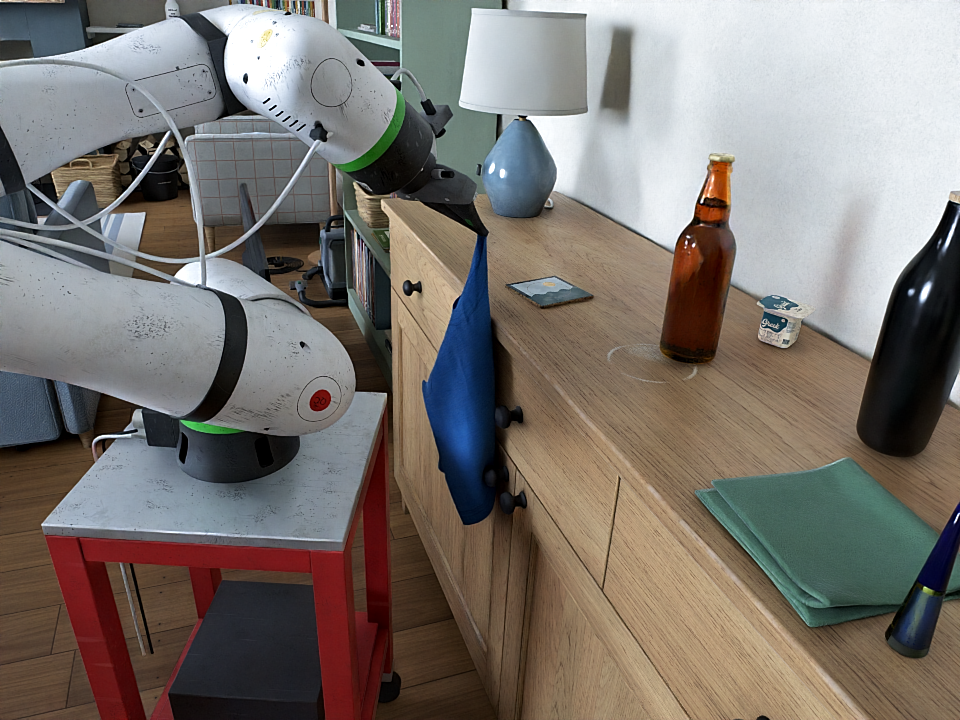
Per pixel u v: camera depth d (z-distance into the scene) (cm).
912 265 64.3
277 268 355.3
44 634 147.1
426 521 157.9
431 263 123.1
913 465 69.0
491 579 117.3
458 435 101.4
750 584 53.5
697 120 120.5
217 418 65.2
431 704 136.8
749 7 105.8
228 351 62.2
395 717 133.9
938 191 81.2
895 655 47.8
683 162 125.5
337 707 91.4
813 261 100.3
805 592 51.4
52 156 65.3
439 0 180.4
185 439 89.6
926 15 79.7
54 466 199.9
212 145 346.4
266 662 105.2
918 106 82.2
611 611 77.5
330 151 71.4
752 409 77.8
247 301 67.6
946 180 80.1
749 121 108.9
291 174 362.6
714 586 59.1
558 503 87.6
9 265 51.4
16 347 52.2
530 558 99.2
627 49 137.7
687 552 59.7
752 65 106.7
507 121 197.1
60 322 53.5
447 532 143.4
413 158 75.1
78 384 58.2
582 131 158.3
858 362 89.8
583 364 86.0
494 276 112.8
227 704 100.2
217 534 79.4
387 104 70.7
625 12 136.7
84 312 54.8
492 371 99.4
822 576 52.5
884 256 89.1
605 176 151.3
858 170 91.2
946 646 48.6
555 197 162.4
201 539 79.7
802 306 92.5
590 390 80.2
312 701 99.6
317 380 69.1
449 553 143.9
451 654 147.8
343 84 66.2
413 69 185.6
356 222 278.2
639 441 71.0
